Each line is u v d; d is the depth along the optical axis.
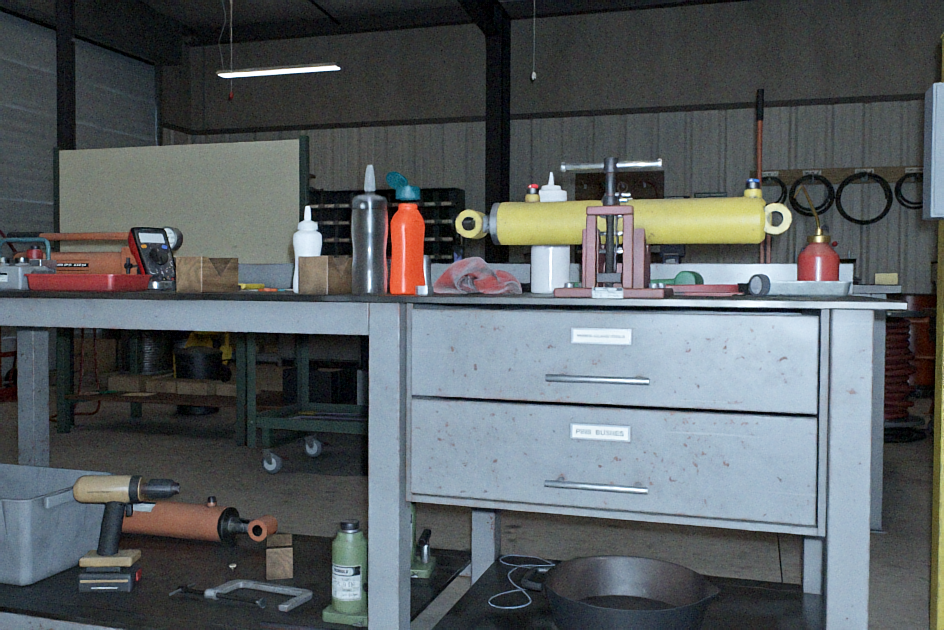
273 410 4.253
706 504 1.438
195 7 9.078
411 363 1.582
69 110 5.255
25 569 1.977
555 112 8.638
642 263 1.478
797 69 8.078
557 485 1.465
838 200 7.818
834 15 7.975
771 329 1.401
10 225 7.363
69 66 5.250
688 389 1.441
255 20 9.465
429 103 9.133
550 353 1.507
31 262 2.334
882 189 7.799
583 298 1.438
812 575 1.969
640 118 8.400
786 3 8.096
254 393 4.029
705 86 8.332
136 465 4.235
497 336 1.534
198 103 9.939
